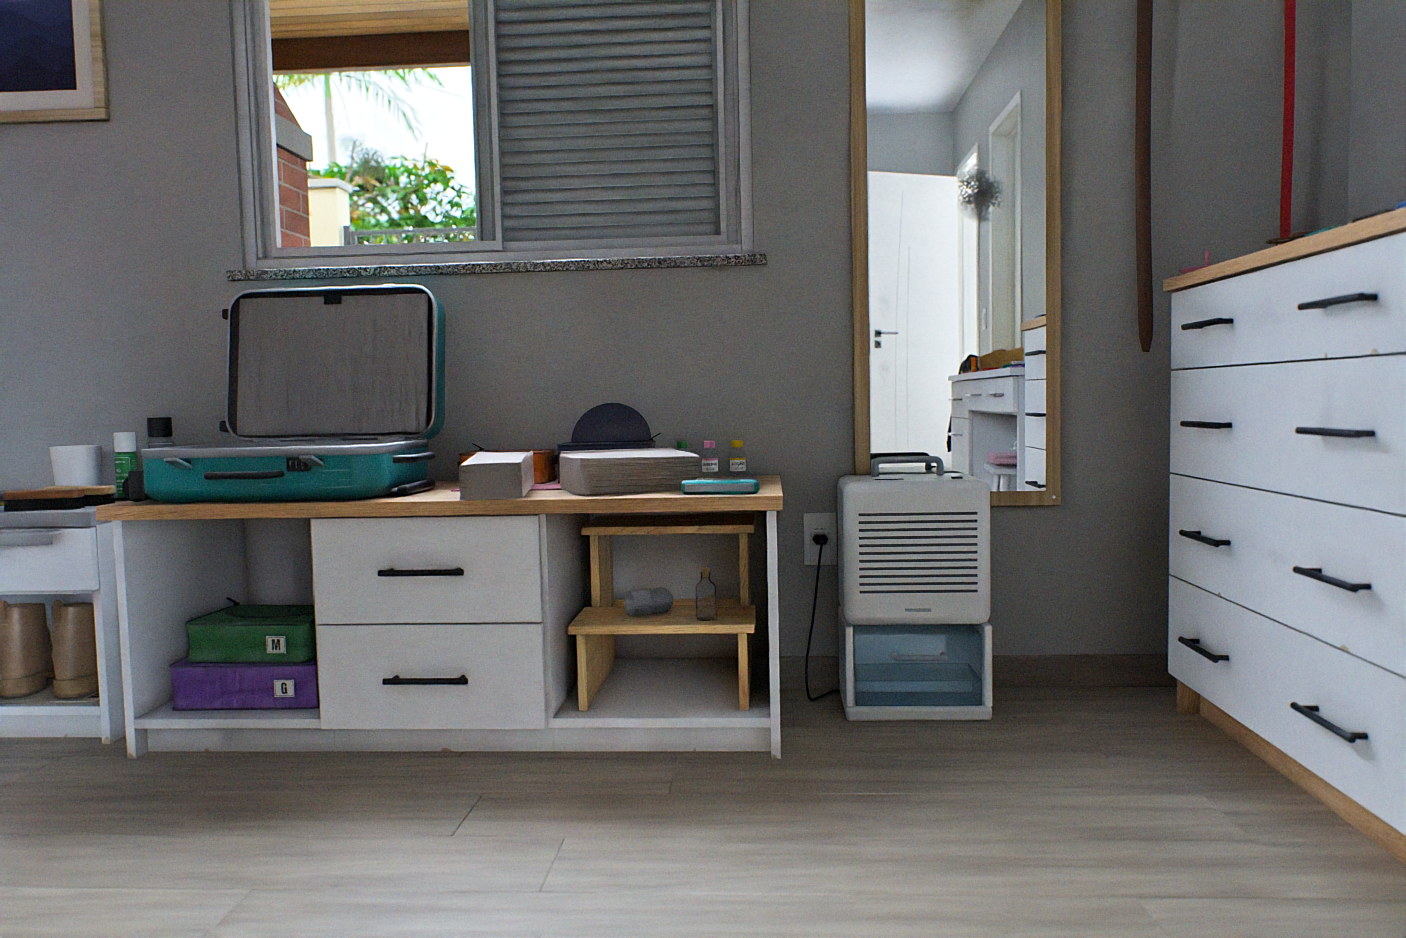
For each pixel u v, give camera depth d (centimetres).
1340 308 148.6
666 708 200.7
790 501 238.1
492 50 236.8
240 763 197.8
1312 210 226.3
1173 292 229.4
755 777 184.4
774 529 190.7
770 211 233.7
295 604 245.5
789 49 230.9
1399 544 135.7
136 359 245.5
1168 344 230.2
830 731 209.0
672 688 214.6
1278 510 167.9
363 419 229.6
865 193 230.0
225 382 244.6
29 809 177.1
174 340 244.6
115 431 247.1
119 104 241.4
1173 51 225.7
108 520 195.6
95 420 247.2
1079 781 179.1
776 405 236.7
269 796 180.6
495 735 201.1
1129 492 233.1
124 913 139.5
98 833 166.3
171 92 240.4
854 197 230.2
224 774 192.0
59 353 246.6
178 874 150.9
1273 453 169.2
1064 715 215.9
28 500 210.4
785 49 230.9
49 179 243.8
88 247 244.3
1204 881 141.7
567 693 210.6
